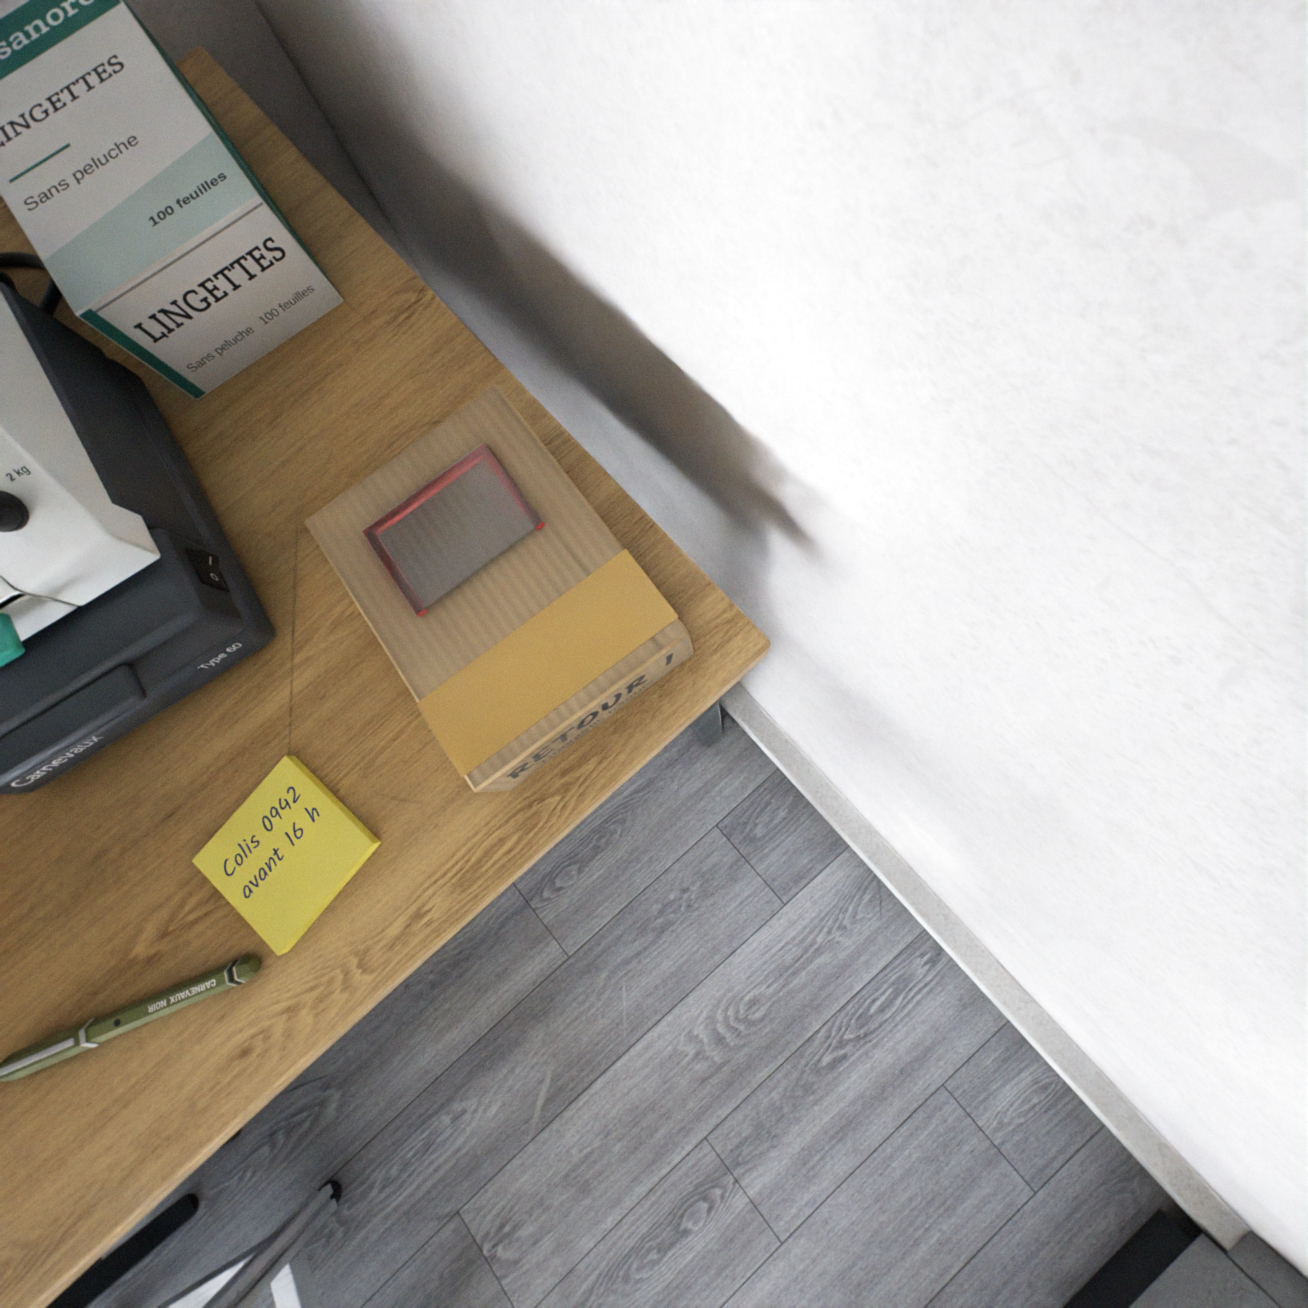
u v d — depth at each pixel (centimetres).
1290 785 19.9
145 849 36.3
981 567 24.6
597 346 43.0
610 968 117.0
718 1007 113.7
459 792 34.9
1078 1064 97.2
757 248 21.7
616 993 116.0
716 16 16.6
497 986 118.5
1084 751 28.6
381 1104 116.8
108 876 36.2
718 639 35.0
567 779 34.4
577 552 31.5
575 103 24.5
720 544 54.6
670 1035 113.7
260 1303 113.0
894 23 13.3
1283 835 21.9
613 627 30.5
